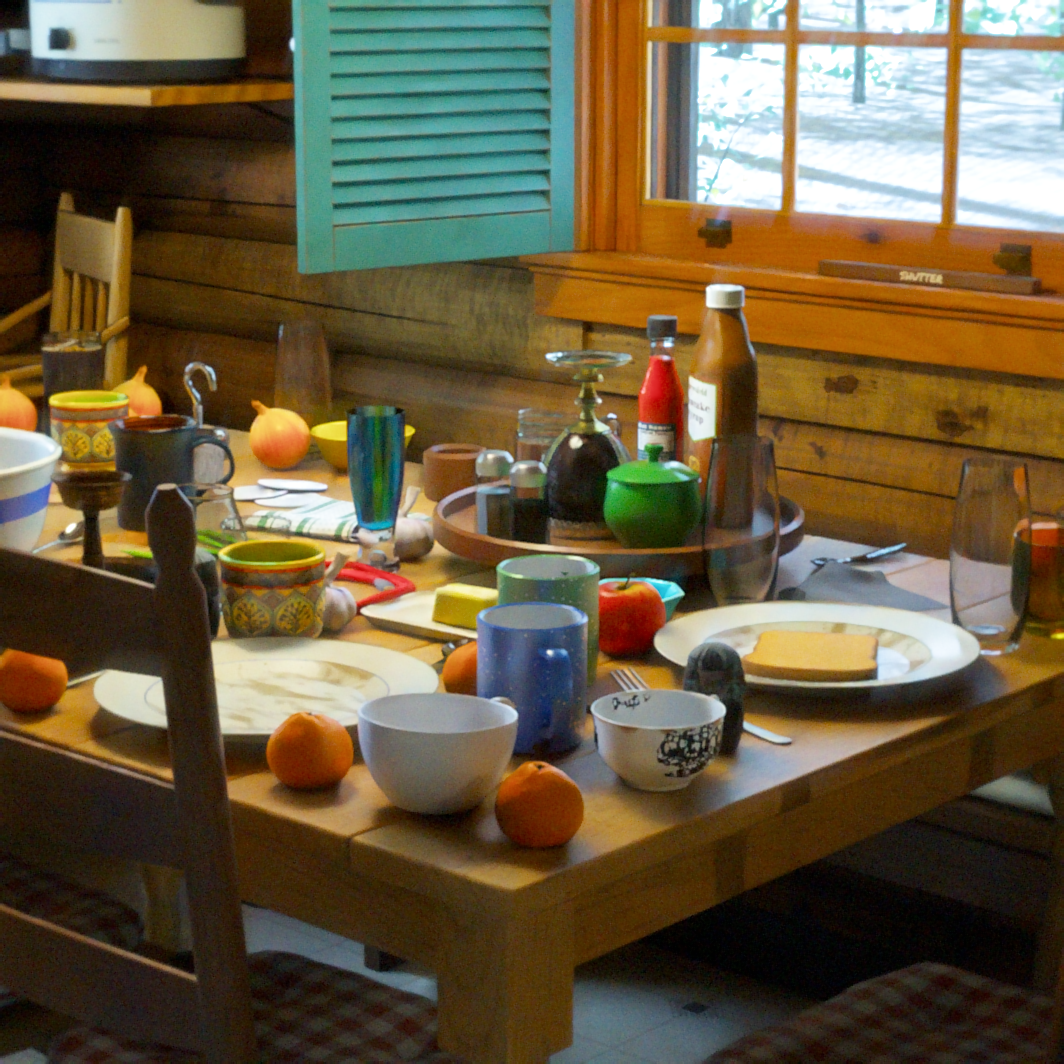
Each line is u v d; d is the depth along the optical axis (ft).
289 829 5.562
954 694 6.503
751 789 5.750
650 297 10.564
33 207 13.400
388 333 11.764
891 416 9.950
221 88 11.035
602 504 7.690
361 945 11.244
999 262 9.487
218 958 5.353
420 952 5.630
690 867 5.900
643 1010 10.542
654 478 7.446
